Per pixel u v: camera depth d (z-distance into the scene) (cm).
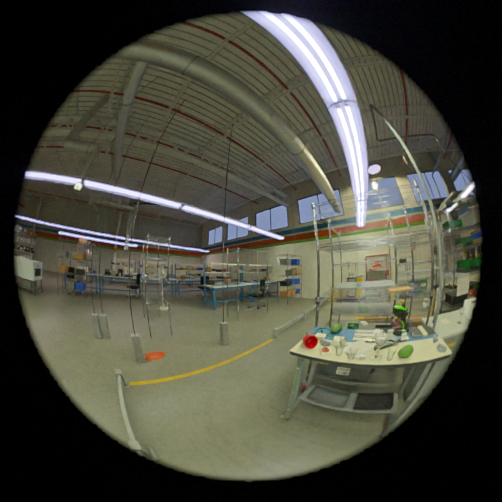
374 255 354.7
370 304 153.1
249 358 170.0
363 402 34.2
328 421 39.0
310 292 569.8
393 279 323.2
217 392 94.6
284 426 46.6
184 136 360.5
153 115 238.1
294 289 555.6
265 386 106.8
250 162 527.1
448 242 132.6
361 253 433.1
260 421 55.7
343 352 52.5
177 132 335.7
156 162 460.1
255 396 90.9
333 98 62.4
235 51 93.2
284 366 143.8
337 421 34.9
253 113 147.8
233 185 712.9
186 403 69.4
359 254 438.8
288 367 140.3
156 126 284.5
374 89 94.2
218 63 124.5
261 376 126.3
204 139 390.6
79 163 243.3
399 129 166.3
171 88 168.6
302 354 61.6
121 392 40.3
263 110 141.7
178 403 66.4
